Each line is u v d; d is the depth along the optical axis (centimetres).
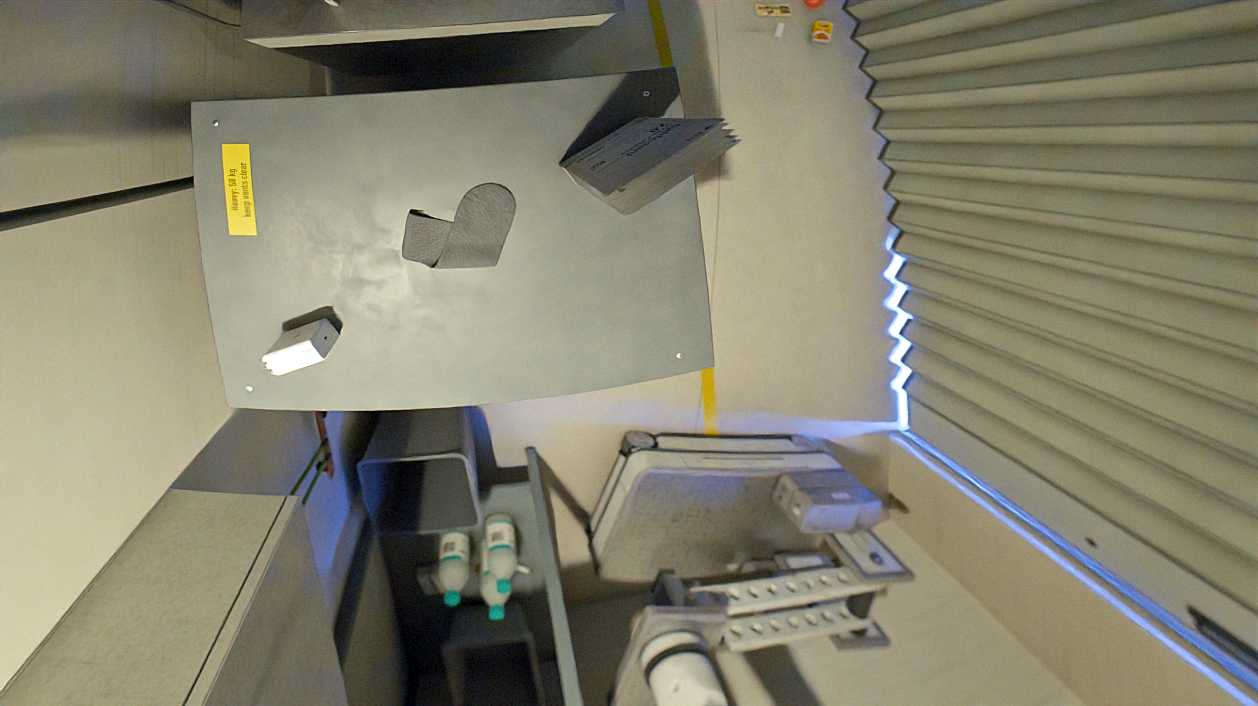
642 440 112.5
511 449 115.4
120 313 43.6
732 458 102.4
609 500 99.0
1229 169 50.7
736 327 132.9
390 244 55.2
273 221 55.1
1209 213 53.2
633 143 47.7
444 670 69.9
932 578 76.2
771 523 88.3
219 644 19.3
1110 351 63.2
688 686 41.9
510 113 61.8
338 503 75.6
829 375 125.7
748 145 155.6
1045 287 82.7
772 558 83.5
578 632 81.7
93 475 29.5
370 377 48.6
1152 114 65.5
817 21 167.8
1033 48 95.7
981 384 94.8
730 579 69.3
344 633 50.6
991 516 72.2
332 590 57.5
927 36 135.6
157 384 44.2
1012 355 85.4
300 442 72.0
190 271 60.6
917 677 51.5
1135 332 61.6
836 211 147.9
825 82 164.5
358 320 51.4
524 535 89.9
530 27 82.4
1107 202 73.5
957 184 119.4
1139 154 68.4
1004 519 69.4
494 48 105.7
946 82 125.5
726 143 38.2
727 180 151.2
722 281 138.9
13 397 26.4
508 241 56.2
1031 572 57.3
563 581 95.5
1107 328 67.1
